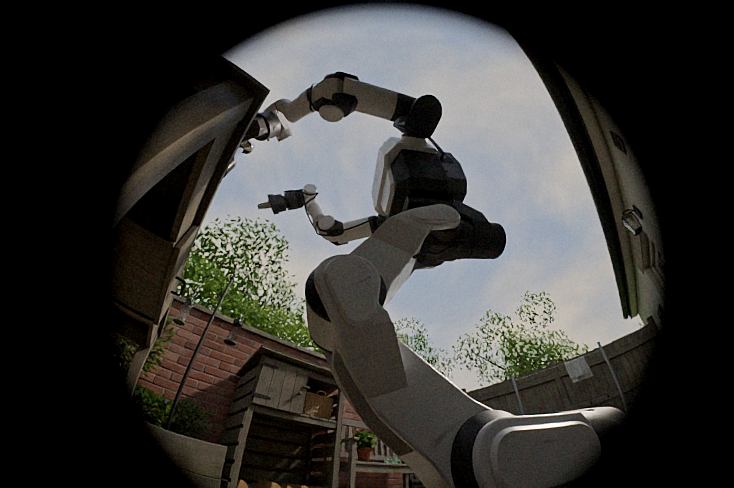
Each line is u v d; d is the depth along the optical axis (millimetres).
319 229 1076
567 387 3457
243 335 2351
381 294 422
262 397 1731
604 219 2402
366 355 337
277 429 2092
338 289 371
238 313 2761
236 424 1626
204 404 1813
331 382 2255
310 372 2152
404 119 718
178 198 590
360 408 396
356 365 329
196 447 1194
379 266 494
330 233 1055
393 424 306
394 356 349
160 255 610
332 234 1046
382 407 317
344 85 650
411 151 771
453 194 751
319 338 444
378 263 499
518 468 248
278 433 2079
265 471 1834
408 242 549
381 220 1009
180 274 814
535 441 272
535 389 3795
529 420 298
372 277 406
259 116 710
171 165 281
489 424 289
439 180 724
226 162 530
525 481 239
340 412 2158
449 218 600
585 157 1917
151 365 1521
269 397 1768
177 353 1845
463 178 775
